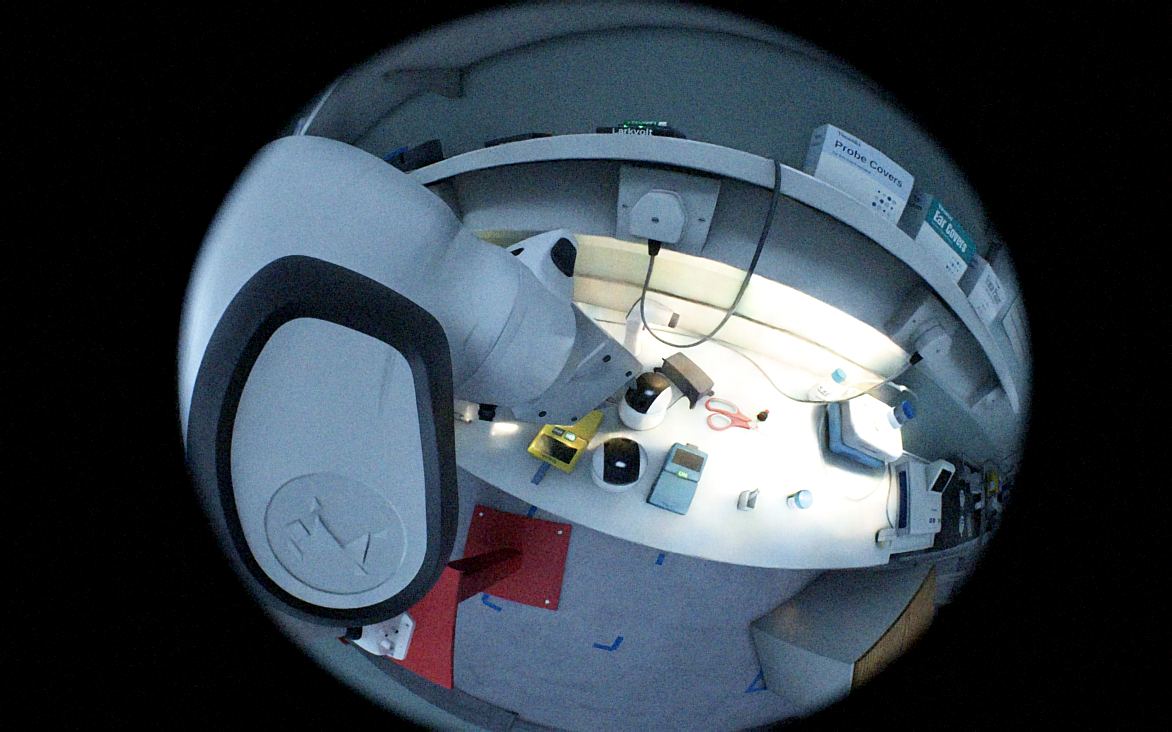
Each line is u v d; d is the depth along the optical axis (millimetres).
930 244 88
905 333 135
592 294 611
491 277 81
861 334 382
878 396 451
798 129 143
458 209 252
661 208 150
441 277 63
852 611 285
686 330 594
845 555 242
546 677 459
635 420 375
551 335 113
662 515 339
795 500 310
